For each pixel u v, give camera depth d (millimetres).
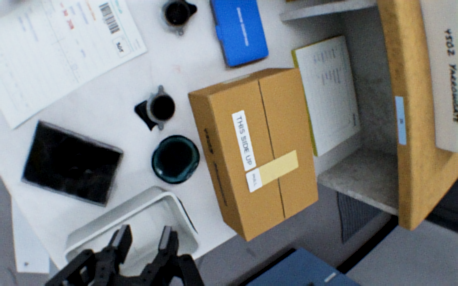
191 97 449
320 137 600
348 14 556
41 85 351
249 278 1837
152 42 416
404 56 335
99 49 380
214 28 457
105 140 413
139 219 461
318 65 559
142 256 474
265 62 516
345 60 593
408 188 417
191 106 463
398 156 411
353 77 626
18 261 1126
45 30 337
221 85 449
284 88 450
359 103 644
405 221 446
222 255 1700
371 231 2451
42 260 1186
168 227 284
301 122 480
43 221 387
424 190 430
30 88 343
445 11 307
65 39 354
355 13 540
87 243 425
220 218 539
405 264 2082
